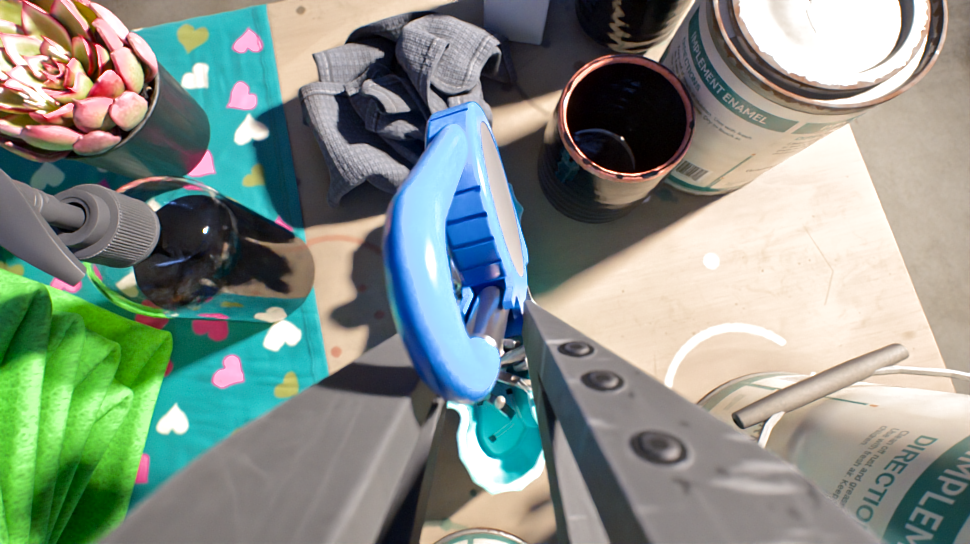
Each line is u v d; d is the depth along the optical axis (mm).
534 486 285
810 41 201
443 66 283
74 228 159
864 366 209
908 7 203
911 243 1050
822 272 305
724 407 263
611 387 61
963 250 1045
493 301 93
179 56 338
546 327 83
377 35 320
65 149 239
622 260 308
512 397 287
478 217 94
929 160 1083
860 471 159
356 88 292
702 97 232
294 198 318
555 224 313
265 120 329
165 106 272
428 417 80
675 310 302
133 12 1185
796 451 191
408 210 57
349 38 298
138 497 287
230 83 334
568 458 74
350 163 276
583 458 56
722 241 310
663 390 60
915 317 299
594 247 310
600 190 241
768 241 309
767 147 237
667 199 315
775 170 317
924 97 1110
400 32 272
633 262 308
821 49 201
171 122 280
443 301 54
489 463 272
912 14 200
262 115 329
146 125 261
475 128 97
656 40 312
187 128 296
